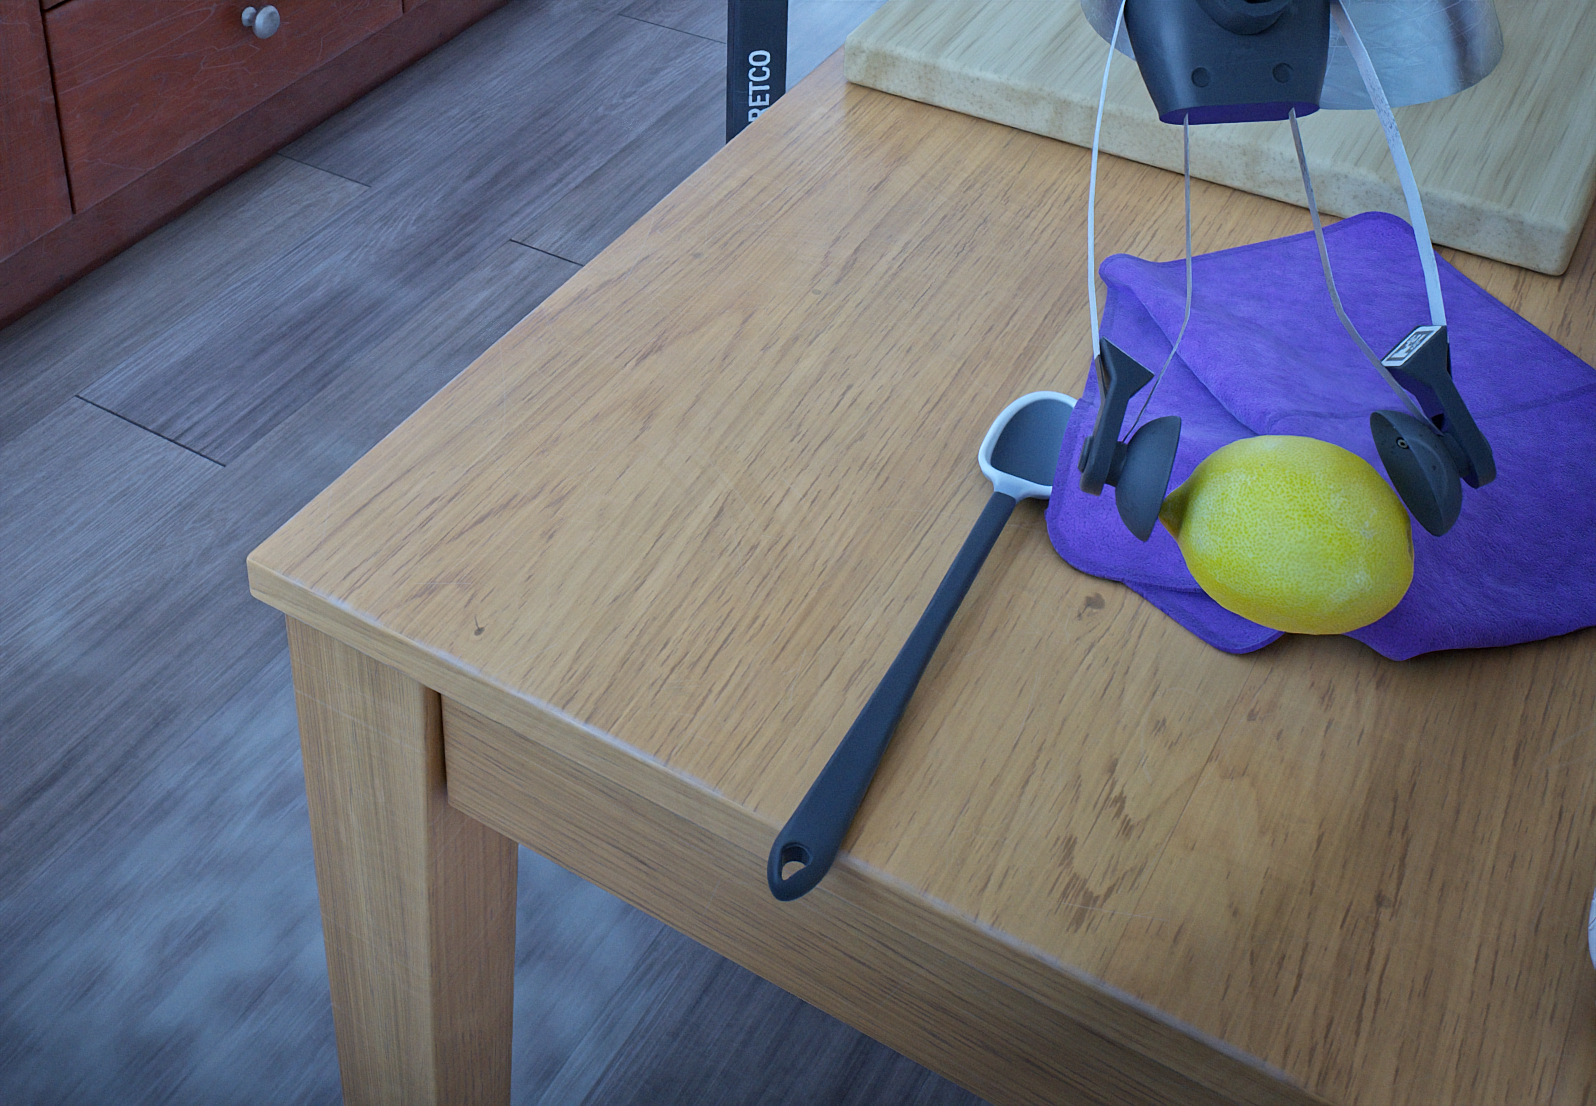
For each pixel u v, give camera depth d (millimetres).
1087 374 788
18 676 1496
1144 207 898
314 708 734
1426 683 638
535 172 2140
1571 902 562
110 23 1827
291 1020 1228
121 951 1277
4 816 1377
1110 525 696
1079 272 853
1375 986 540
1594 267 845
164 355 1859
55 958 1273
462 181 2128
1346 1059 521
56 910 1306
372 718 714
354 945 785
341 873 769
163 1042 1217
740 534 710
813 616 672
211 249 2021
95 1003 1243
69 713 1461
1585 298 825
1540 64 951
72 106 1812
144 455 1727
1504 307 818
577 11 2492
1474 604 653
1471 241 852
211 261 2001
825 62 1033
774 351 808
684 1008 1228
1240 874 574
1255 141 895
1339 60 916
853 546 703
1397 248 857
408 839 732
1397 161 631
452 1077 801
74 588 1580
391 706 704
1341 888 569
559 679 650
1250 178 900
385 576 696
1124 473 606
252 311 1920
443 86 2322
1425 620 637
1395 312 817
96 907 1307
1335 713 627
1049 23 1005
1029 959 554
